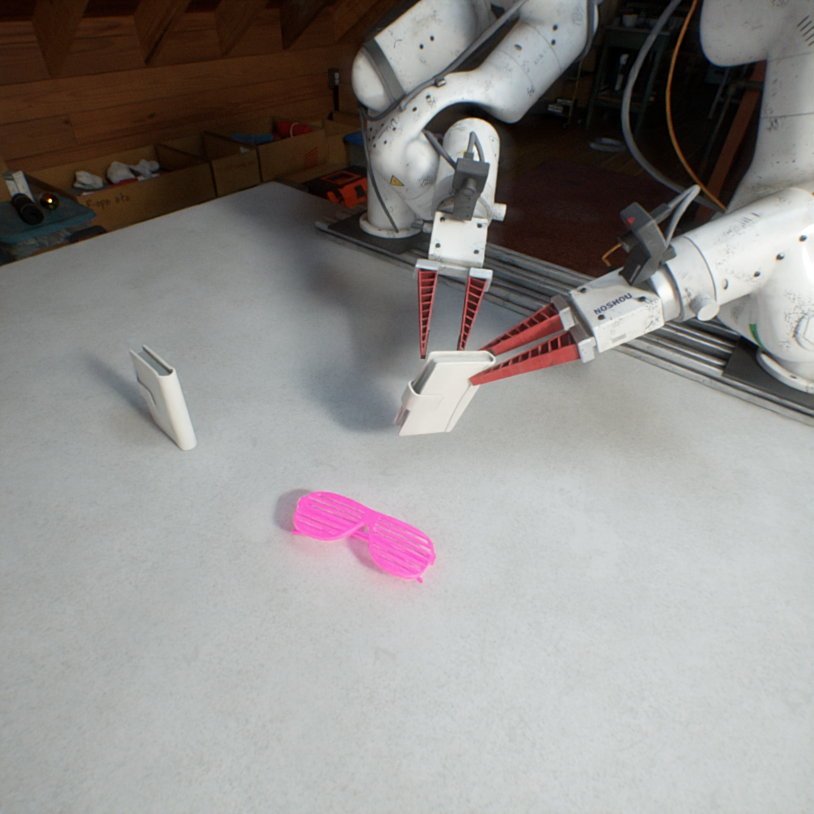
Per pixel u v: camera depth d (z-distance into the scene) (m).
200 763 0.384
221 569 0.503
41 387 0.692
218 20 2.812
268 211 1.178
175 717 0.406
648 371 0.777
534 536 0.547
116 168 2.546
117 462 0.599
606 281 0.517
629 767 0.393
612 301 0.498
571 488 0.599
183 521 0.542
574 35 0.655
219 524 0.542
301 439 0.640
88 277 0.918
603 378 0.759
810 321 0.462
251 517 0.550
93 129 2.567
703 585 0.512
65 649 0.441
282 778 0.379
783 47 0.413
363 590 0.493
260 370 0.739
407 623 0.470
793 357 0.483
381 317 0.859
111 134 2.642
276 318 0.843
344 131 3.498
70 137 2.502
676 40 4.418
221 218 1.137
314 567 0.509
